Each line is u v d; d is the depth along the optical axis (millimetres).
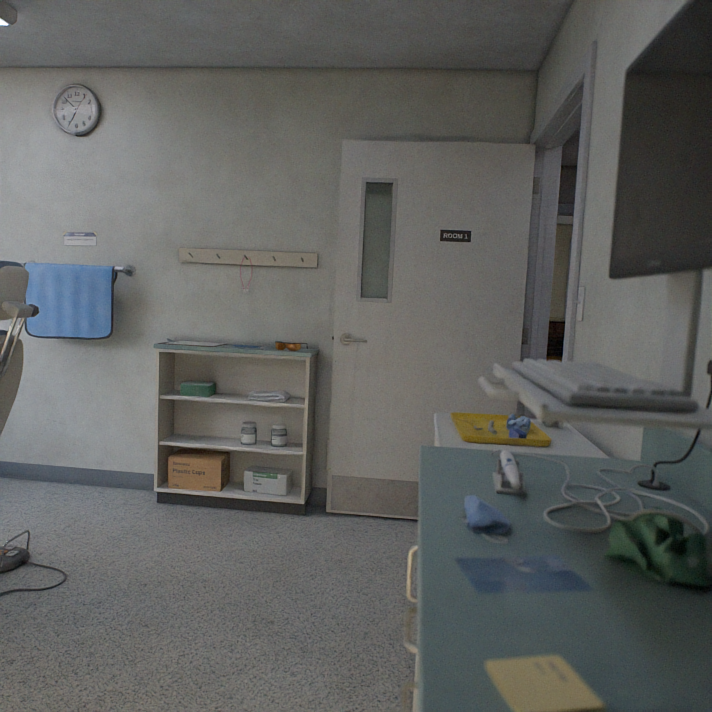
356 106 3280
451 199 3139
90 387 3592
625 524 847
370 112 3275
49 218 3523
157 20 2776
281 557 2776
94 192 3480
